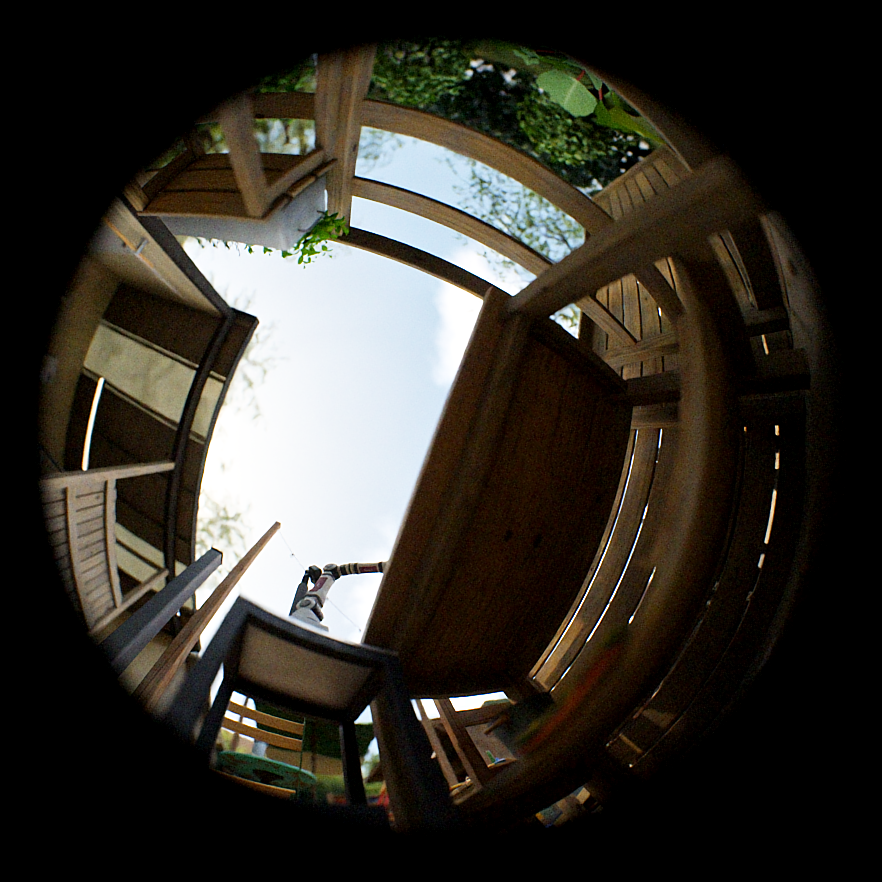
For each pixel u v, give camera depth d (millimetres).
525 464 710
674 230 178
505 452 690
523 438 708
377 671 403
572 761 177
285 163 281
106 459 1098
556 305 516
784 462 245
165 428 1602
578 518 785
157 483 1537
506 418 692
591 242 335
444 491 636
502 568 690
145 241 433
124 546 1128
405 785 155
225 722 268
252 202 239
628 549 726
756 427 361
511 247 670
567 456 763
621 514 826
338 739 1669
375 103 201
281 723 421
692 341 217
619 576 705
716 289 218
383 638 574
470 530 659
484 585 672
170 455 1642
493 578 681
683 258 220
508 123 1682
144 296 1203
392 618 586
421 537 617
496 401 582
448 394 668
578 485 785
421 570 579
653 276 487
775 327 238
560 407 762
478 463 567
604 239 298
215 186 221
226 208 251
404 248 819
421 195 542
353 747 265
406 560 604
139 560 1277
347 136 283
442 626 631
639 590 596
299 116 198
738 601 249
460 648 649
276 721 417
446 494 624
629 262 294
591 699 153
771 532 236
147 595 1203
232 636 231
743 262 212
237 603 315
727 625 241
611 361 978
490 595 679
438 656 625
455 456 646
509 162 348
